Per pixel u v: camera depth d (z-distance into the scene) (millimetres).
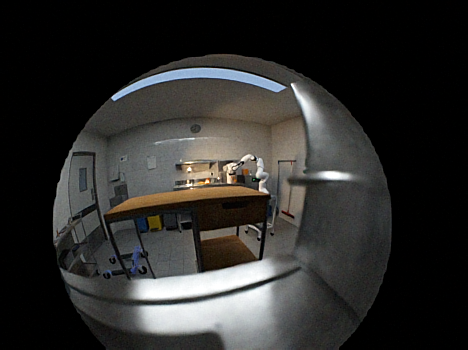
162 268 1567
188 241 2249
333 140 158
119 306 186
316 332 130
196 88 1109
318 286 238
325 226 240
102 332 135
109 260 1461
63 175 450
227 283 272
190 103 1594
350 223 170
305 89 129
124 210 566
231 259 1012
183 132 2375
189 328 178
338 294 184
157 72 382
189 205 671
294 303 213
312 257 285
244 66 530
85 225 1441
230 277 289
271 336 155
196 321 194
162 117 1949
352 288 146
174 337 169
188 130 2386
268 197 795
